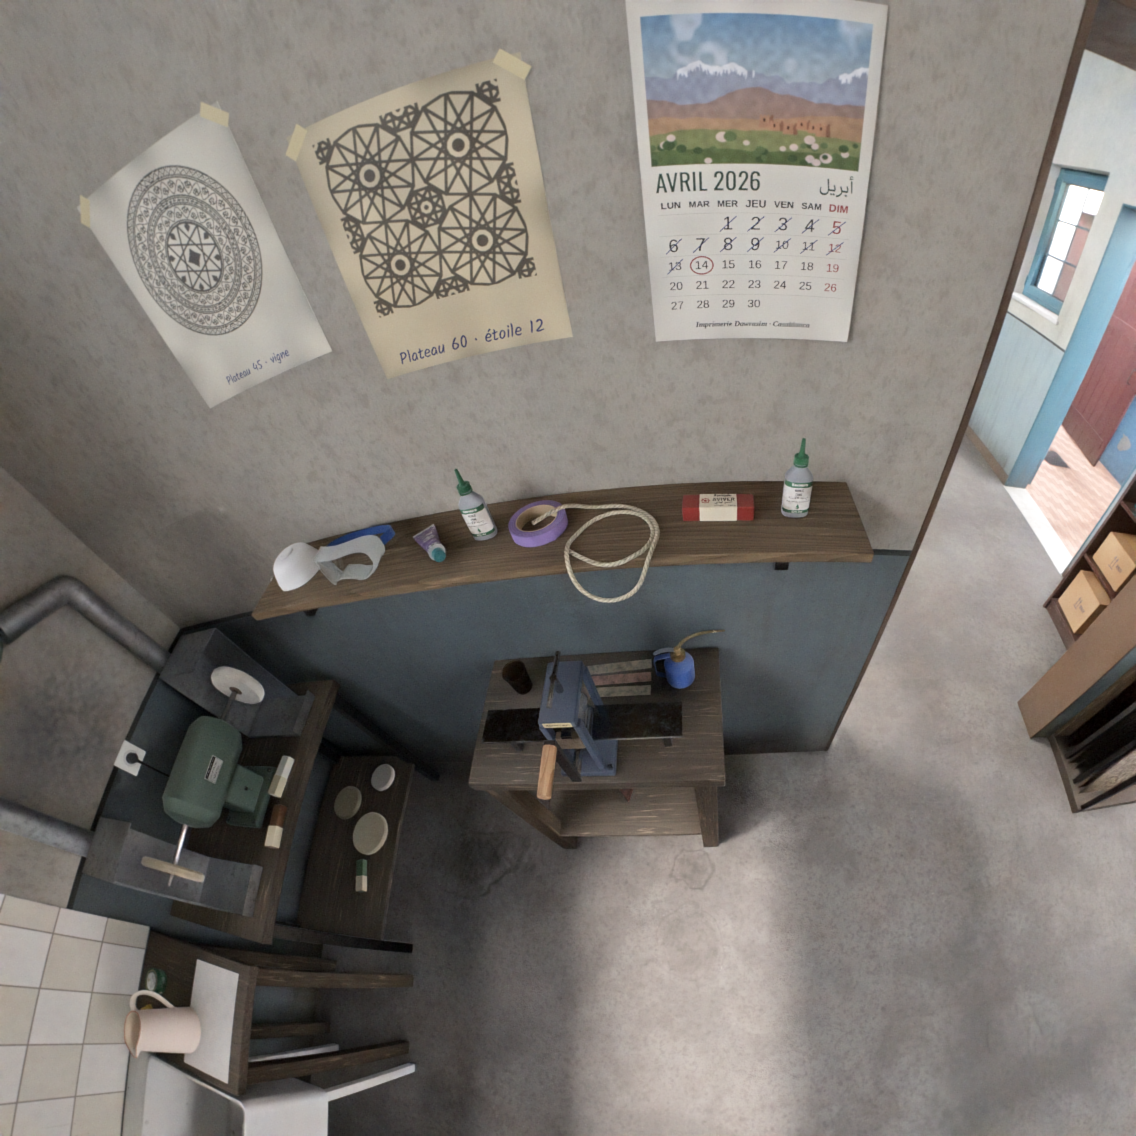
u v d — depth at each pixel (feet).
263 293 1.279
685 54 0.804
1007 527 8.991
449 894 5.630
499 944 5.326
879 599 3.757
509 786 3.722
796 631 4.140
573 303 1.738
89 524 1.983
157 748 3.053
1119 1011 4.407
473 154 1.052
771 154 1.156
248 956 3.638
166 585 2.798
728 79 0.891
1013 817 5.906
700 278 1.652
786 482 2.349
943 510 9.211
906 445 2.478
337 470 2.331
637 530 2.524
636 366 2.068
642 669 4.199
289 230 1.082
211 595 3.042
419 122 0.880
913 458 2.556
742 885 5.675
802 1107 4.329
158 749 3.064
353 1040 4.567
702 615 3.920
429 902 5.567
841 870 5.713
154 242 0.833
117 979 2.148
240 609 3.276
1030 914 5.230
